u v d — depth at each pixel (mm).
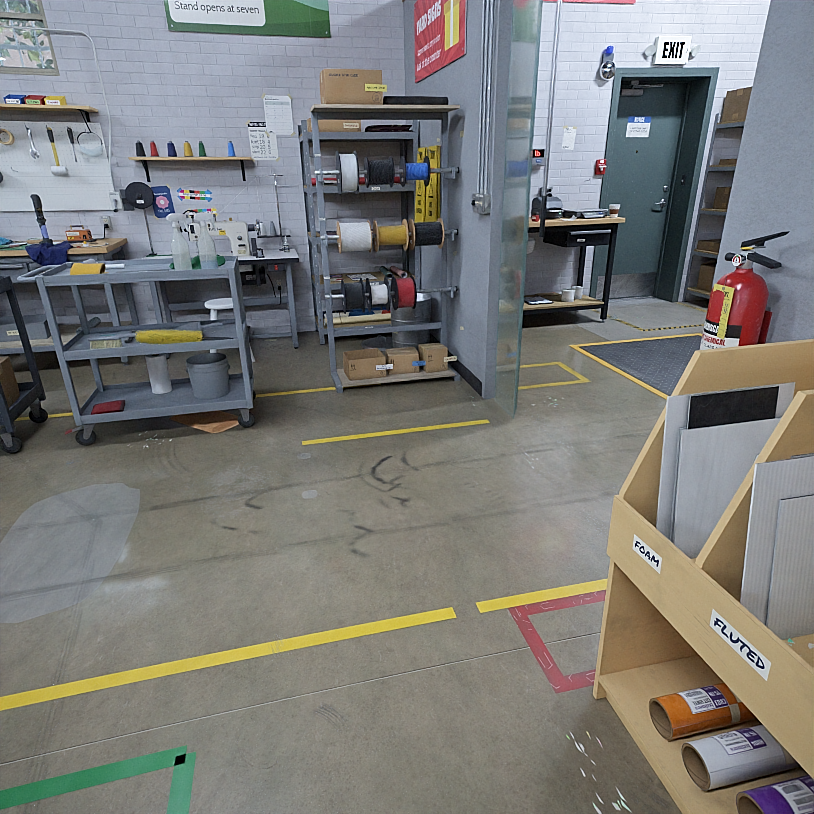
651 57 5217
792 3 1374
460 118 3603
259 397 3814
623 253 6189
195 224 4498
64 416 3573
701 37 5258
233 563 2194
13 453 3111
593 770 1427
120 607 1989
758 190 1505
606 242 5170
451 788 1390
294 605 1974
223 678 1700
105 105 4402
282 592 2036
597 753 1467
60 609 1989
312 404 3681
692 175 5734
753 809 1240
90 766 1467
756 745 1298
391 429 3301
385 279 3854
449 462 2914
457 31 3467
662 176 5970
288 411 3580
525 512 2478
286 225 5006
